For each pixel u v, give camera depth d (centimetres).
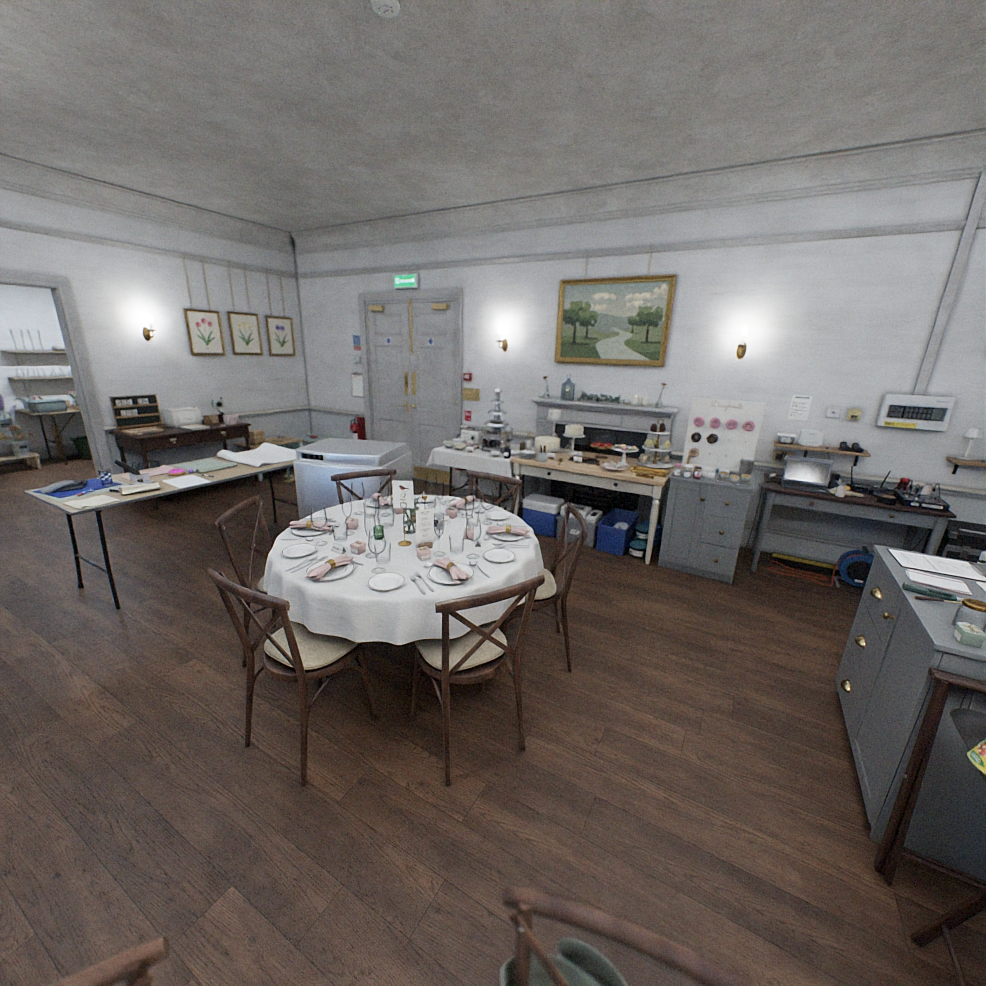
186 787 183.2
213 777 187.7
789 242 362.3
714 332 404.0
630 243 419.7
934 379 340.3
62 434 684.6
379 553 223.9
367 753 201.0
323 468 339.8
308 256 622.2
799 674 260.4
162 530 431.2
